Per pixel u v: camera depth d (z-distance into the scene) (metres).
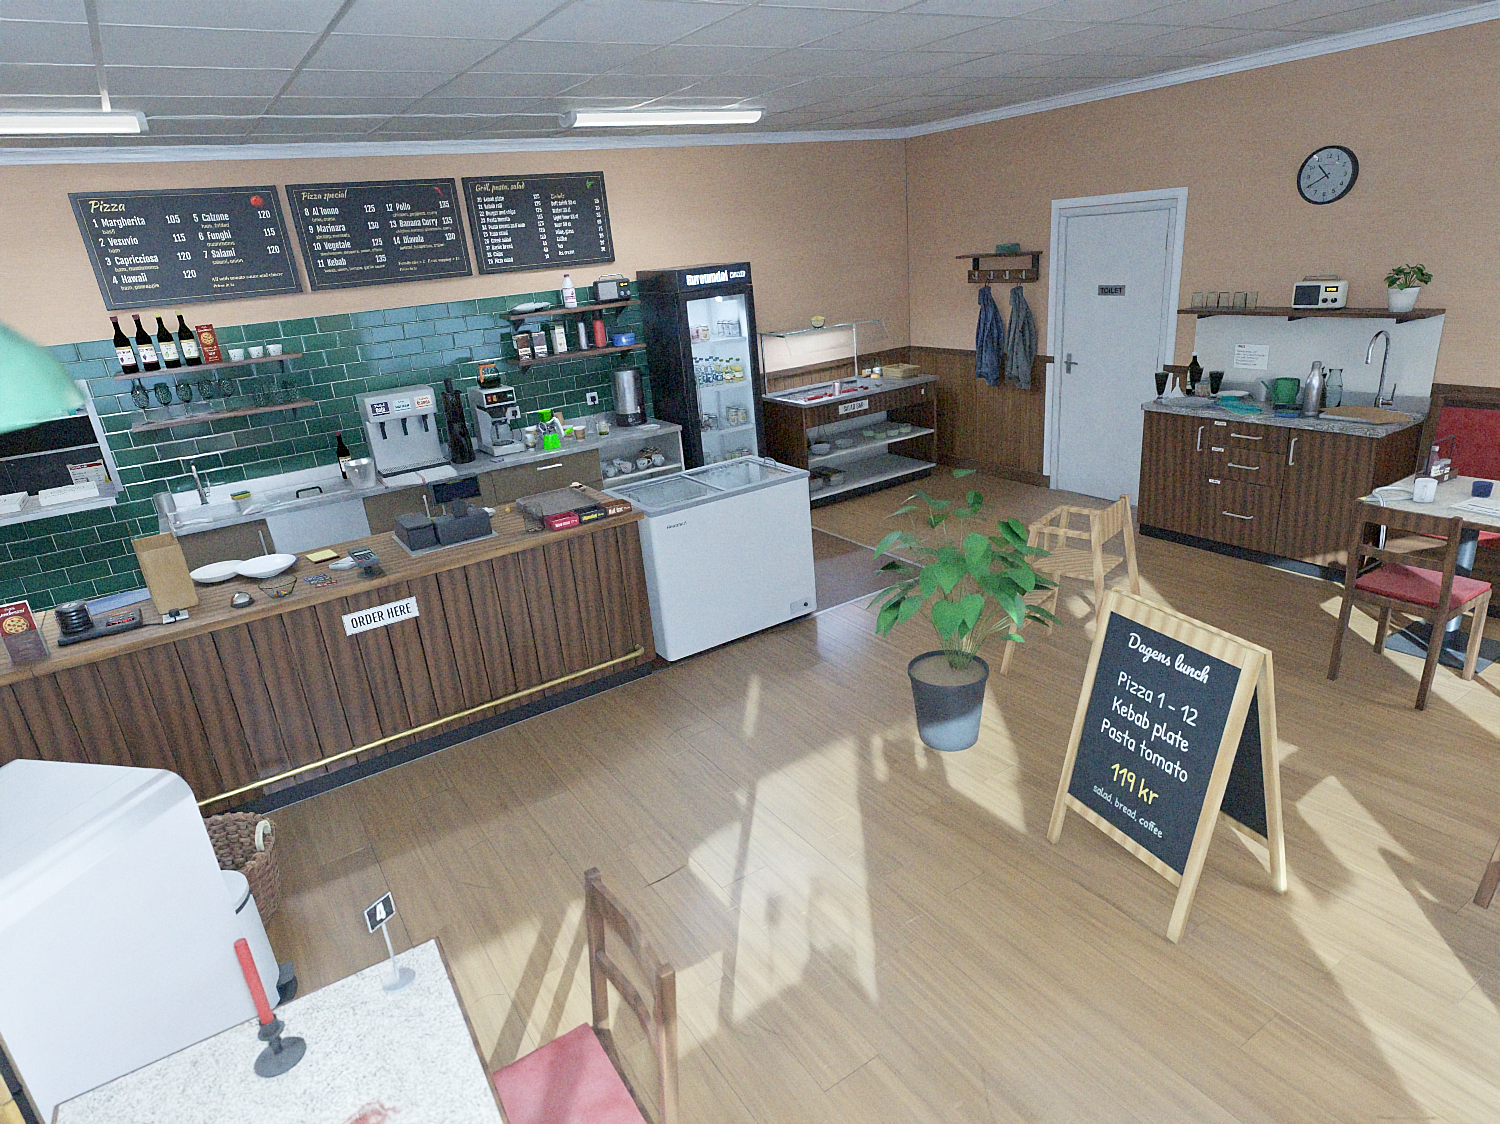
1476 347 4.695
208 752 3.630
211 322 5.226
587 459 6.080
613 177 6.296
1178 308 5.966
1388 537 4.824
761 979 2.763
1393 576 4.021
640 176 6.400
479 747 4.207
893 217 7.709
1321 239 5.159
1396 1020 2.456
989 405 7.558
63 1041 1.810
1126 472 6.635
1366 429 4.721
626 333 6.509
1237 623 4.735
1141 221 6.037
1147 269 6.088
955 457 8.033
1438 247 4.719
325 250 5.413
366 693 3.916
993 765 3.715
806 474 4.971
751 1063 2.491
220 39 2.790
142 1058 1.976
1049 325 6.828
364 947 3.045
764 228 7.050
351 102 4.038
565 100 4.485
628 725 4.277
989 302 7.085
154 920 1.997
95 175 4.791
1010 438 7.460
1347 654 4.333
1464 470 4.743
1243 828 2.936
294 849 3.594
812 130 6.976
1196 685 2.691
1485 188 4.502
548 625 4.313
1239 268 5.575
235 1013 2.213
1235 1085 2.316
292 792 3.890
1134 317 6.259
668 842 3.425
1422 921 2.768
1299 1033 2.441
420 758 4.161
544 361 6.103
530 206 5.999
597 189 6.215
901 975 2.732
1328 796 3.355
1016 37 3.930
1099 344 6.545
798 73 4.316
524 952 2.956
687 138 6.484
